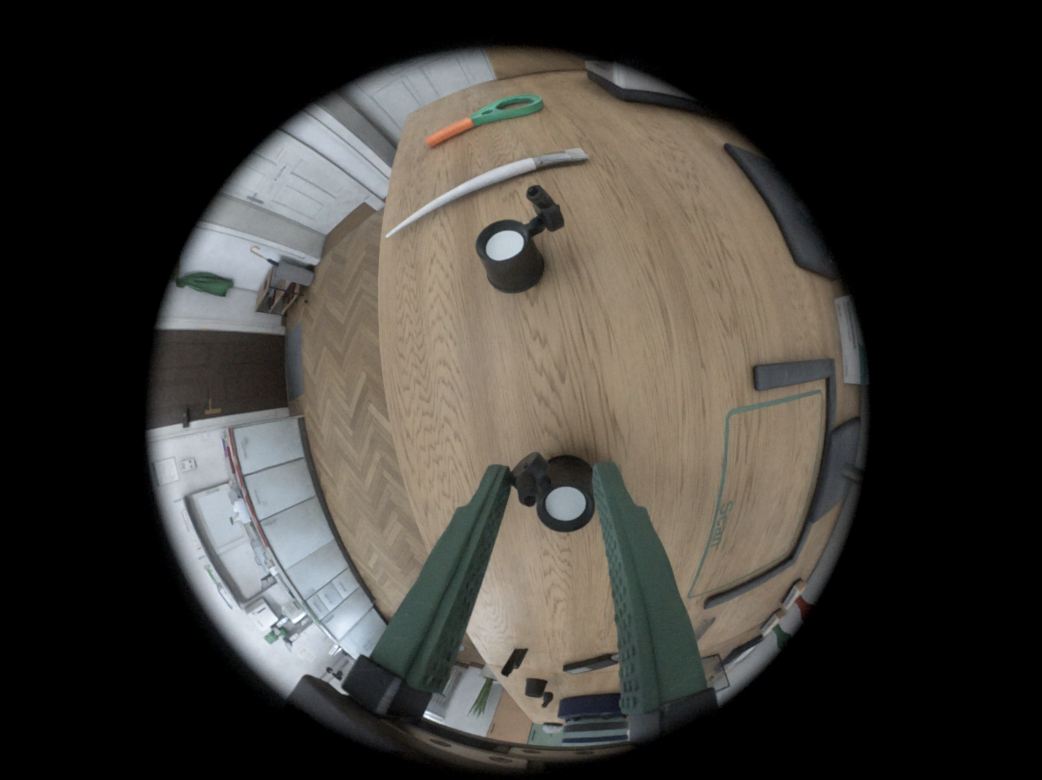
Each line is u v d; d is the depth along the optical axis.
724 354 0.092
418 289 0.141
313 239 1.239
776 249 0.053
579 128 0.082
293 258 1.169
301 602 0.940
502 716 0.676
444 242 0.132
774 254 0.056
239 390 1.150
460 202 0.124
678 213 0.083
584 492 0.096
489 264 0.097
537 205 0.071
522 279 0.111
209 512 0.569
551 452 0.131
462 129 0.103
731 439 0.096
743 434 0.092
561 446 0.129
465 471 0.148
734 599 0.092
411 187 0.133
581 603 0.138
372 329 1.254
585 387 0.121
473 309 0.132
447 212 0.128
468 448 0.145
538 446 0.132
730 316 0.086
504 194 0.114
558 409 0.126
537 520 0.139
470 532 0.063
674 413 0.107
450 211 0.127
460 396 0.142
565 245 0.111
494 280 0.116
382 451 1.343
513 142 0.102
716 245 0.079
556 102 0.075
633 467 0.118
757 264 0.068
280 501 1.192
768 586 0.074
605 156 0.086
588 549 0.131
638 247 0.099
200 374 0.648
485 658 0.191
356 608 1.512
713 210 0.071
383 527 1.477
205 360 0.695
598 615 0.136
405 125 0.121
